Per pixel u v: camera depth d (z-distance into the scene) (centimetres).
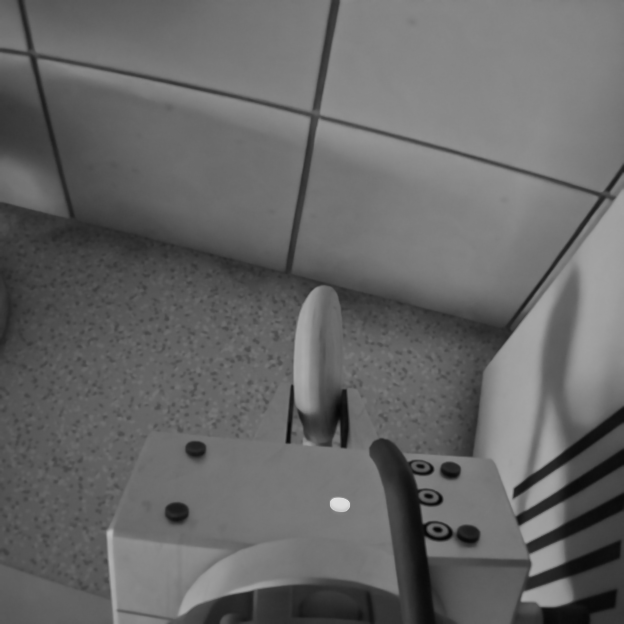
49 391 42.4
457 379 46.1
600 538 22.6
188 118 37.0
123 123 38.3
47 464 40.2
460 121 33.0
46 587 36.8
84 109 37.9
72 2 31.4
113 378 43.3
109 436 41.6
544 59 28.8
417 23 28.8
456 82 31.1
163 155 40.0
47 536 38.2
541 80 29.8
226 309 46.5
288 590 13.1
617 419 23.8
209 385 43.9
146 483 18.7
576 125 31.4
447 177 36.6
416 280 45.3
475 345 47.5
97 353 44.0
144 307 45.9
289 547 16.1
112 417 42.1
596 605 21.2
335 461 20.6
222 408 43.3
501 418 38.1
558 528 26.3
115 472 40.6
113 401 42.6
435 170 36.4
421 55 30.2
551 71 29.2
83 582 37.3
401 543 9.6
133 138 39.3
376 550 16.4
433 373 46.1
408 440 43.7
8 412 41.4
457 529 17.7
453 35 28.9
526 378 35.6
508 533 17.9
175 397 43.3
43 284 45.8
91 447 41.1
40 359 43.3
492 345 47.7
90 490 39.9
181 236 46.9
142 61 34.1
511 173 35.2
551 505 27.7
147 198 44.0
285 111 35.2
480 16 27.7
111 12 31.6
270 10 29.9
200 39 32.1
